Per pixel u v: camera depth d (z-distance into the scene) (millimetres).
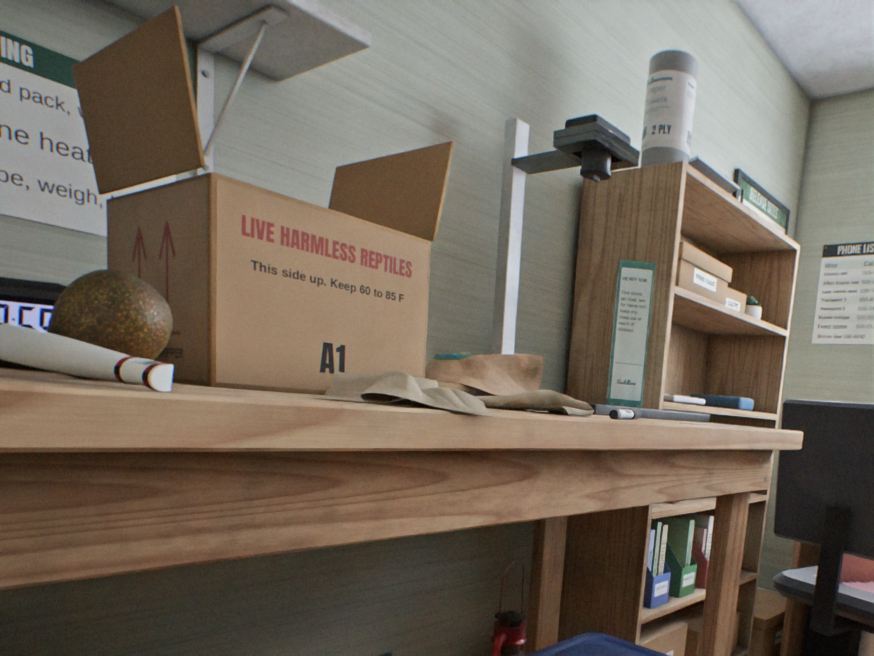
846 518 1645
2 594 917
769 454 1354
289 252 691
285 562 1247
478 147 1462
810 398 2966
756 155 2543
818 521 1732
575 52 1662
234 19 925
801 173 2916
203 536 486
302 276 706
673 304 1791
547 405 846
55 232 904
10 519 396
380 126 1266
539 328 1711
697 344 2341
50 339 426
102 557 437
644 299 1291
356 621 1395
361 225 752
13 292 630
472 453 689
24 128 861
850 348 2852
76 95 897
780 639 2570
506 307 1463
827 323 2899
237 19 924
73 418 373
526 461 759
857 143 2782
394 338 810
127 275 514
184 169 635
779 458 1806
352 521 586
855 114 2779
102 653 1026
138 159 684
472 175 1461
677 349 2235
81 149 910
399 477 619
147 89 640
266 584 1223
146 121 656
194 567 1116
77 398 373
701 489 1129
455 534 1585
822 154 2867
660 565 1866
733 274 2335
